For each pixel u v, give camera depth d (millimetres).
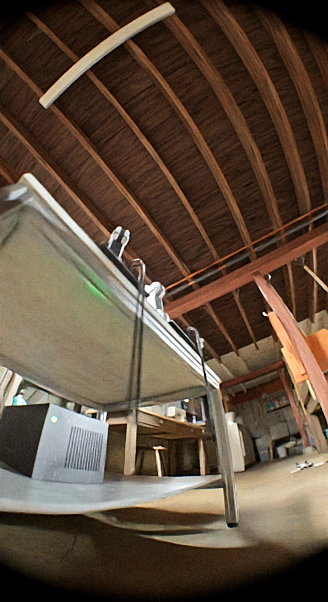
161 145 1397
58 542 258
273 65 775
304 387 1627
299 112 1016
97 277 420
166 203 1765
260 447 3705
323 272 2218
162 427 1548
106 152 1434
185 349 697
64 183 1453
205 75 931
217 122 1223
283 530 257
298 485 658
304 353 1083
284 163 1387
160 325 602
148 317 552
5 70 770
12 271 465
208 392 514
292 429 3183
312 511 297
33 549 189
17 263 447
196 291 2242
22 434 382
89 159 1469
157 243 2066
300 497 469
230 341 2998
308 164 1334
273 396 4305
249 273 1907
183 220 1880
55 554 196
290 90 896
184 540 337
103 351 717
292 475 972
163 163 1363
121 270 533
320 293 2497
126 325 605
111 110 1181
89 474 376
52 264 452
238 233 1943
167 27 666
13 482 190
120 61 889
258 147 1324
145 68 892
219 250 2098
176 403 2848
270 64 775
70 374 891
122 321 592
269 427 3563
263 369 3730
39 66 824
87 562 193
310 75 736
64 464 343
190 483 436
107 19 542
